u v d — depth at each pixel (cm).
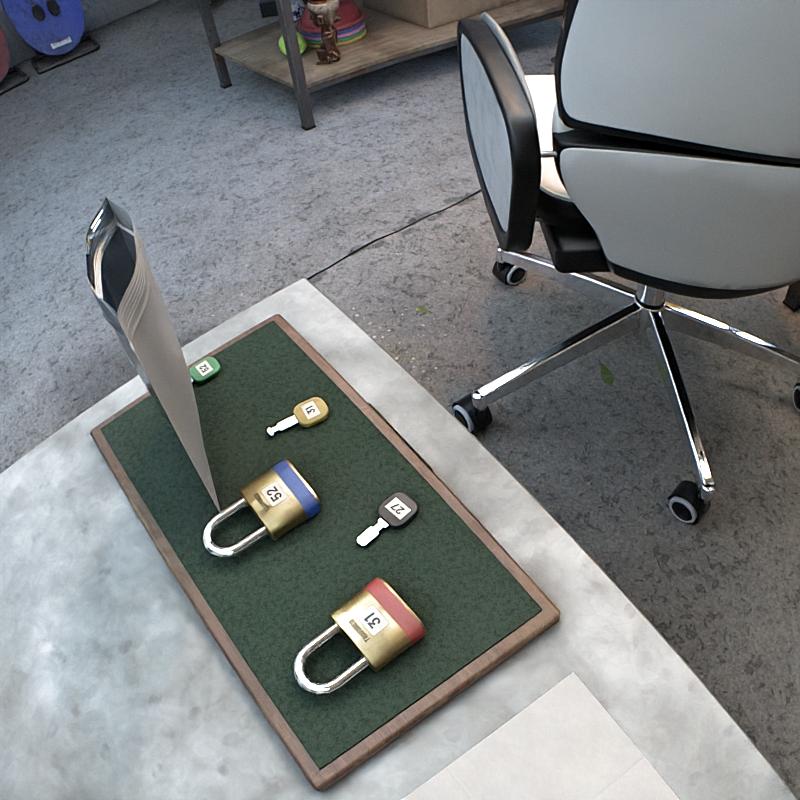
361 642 50.4
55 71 219.8
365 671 51.7
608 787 48.7
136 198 168.8
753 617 111.3
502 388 118.6
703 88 48.8
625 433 125.6
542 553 55.4
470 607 52.8
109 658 55.1
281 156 168.9
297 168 165.4
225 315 144.5
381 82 184.3
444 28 170.7
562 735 50.3
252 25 216.7
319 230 153.1
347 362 63.8
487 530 55.4
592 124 59.5
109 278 44.9
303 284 68.5
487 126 75.8
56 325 150.6
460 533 55.0
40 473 62.7
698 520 115.3
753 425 124.7
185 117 187.2
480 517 56.9
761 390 127.7
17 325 153.1
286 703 51.2
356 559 54.9
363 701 50.9
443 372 133.3
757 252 73.5
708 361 130.9
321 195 159.0
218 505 57.2
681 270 80.1
